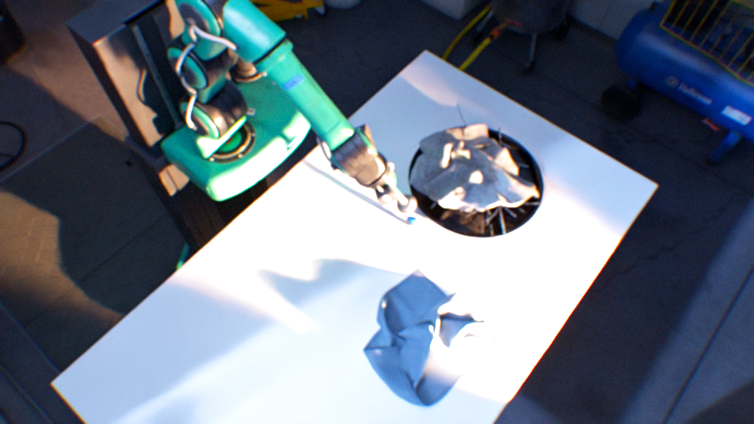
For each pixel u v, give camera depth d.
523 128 1.464
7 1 2.888
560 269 1.256
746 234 2.214
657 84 2.283
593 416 1.856
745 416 1.861
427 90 1.531
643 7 2.515
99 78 1.112
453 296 1.195
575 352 1.966
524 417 1.853
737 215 2.259
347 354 1.153
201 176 1.190
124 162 2.377
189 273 1.245
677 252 2.171
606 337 1.995
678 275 2.121
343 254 1.272
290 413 1.093
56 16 2.834
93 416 1.089
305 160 1.407
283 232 1.300
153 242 2.179
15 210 2.252
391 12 2.870
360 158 0.927
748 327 2.018
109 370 1.134
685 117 2.521
